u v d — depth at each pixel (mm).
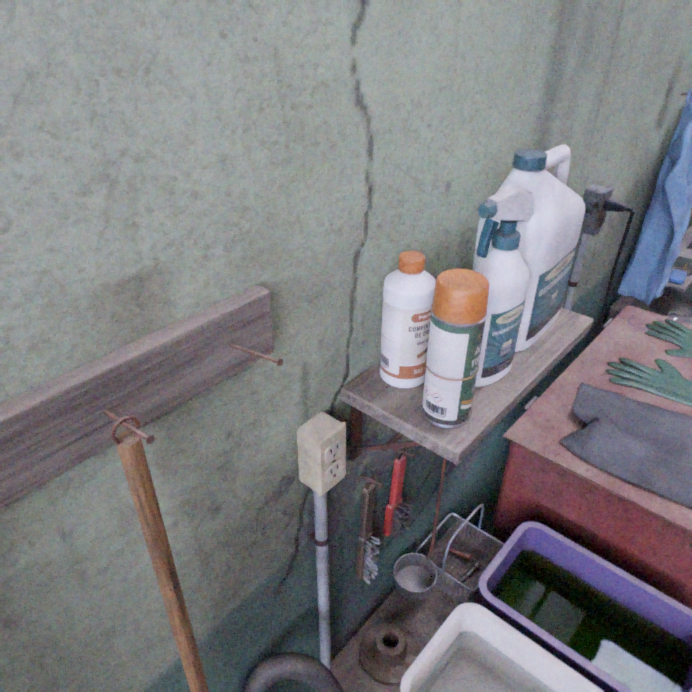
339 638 1185
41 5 373
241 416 681
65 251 445
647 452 1229
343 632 1190
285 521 847
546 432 1307
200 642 796
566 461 1231
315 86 575
